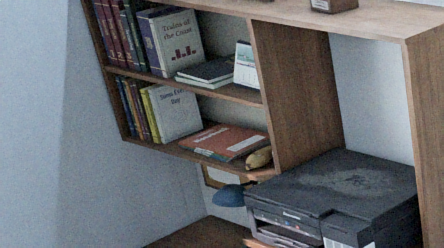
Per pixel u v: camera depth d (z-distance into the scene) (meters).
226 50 2.802
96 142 2.899
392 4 2.271
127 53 2.738
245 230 3.175
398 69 2.418
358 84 2.535
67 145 2.826
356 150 2.668
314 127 2.565
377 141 2.596
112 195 2.994
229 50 2.793
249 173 2.621
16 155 2.712
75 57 2.770
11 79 2.641
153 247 3.106
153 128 2.834
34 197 2.790
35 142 2.746
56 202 2.850
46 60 2.704
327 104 2.580
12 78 2.642
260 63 2.356
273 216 2.380
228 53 2.802
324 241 2.304
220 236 3.147
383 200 2.319
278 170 2.517
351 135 2.650
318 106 2.555
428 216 2.250
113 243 3.047
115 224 3.033
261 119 2.856
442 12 2.179
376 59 2.449
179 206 3.212
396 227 2.315
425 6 2.236
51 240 2.872
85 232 2.956
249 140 2.781
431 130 2.168
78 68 2.787
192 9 2.670
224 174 3.106
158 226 3.166
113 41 2.741
